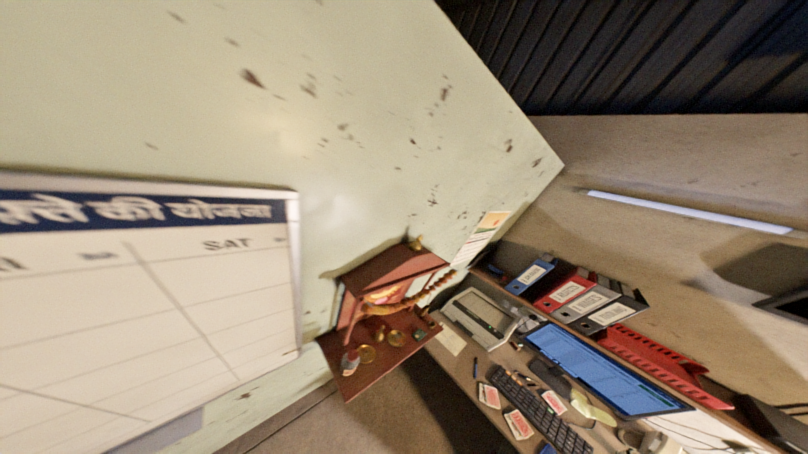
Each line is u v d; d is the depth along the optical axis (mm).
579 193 921
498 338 1016
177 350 315
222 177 203
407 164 341
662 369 683
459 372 936
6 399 219
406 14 198
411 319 807
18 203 137
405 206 422
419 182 394
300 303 421
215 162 191
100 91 132
